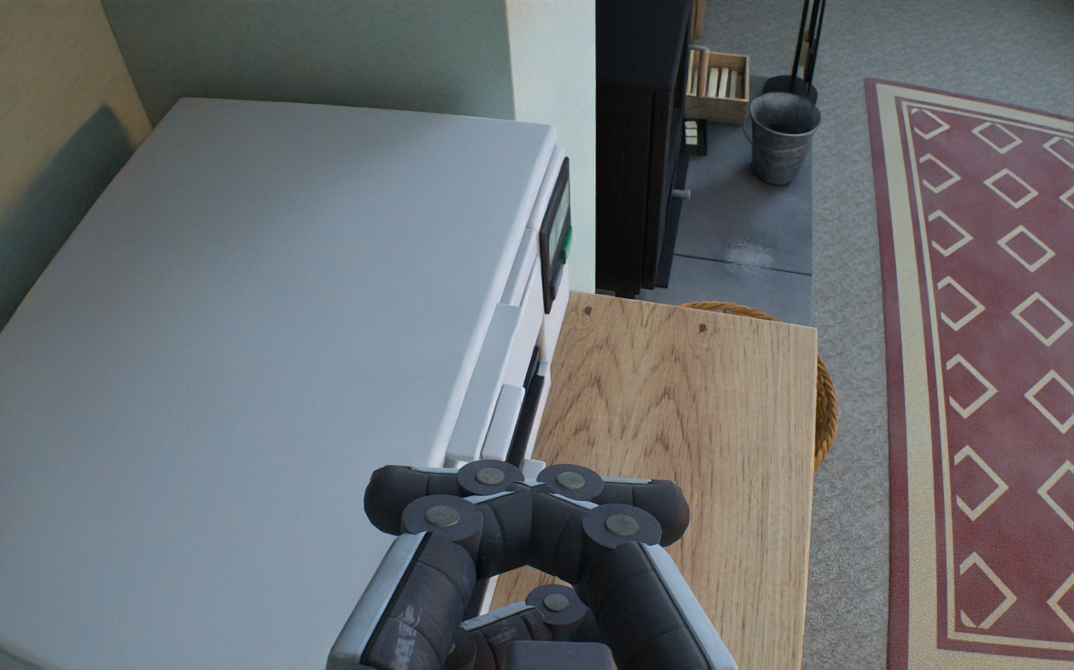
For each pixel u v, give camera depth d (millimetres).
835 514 1344
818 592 1258
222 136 556
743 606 516
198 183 524
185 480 379
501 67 564
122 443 394
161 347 433
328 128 553
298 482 377
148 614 335
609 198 1329
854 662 1180
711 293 1644
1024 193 1841
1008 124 2021
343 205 500
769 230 1754
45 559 351
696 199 1824
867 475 1388
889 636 1198
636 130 1211
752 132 1798
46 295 464
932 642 1182
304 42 581
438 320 438
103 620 332
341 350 427
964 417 1445
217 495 374
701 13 2087
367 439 392
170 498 373
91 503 371
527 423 561
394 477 182
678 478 579
